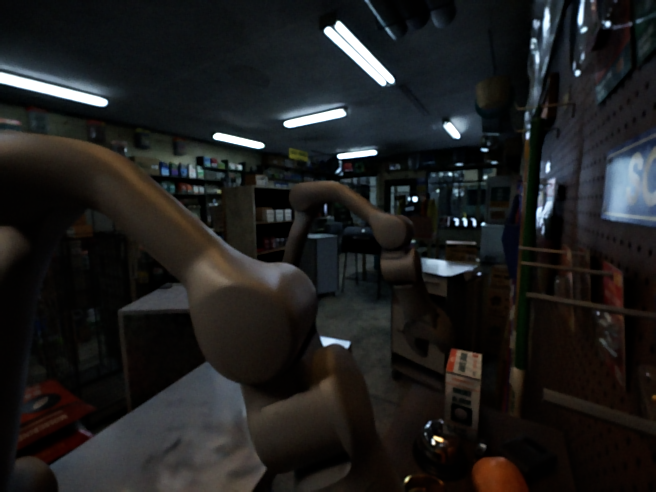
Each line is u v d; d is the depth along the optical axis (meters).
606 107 0.387
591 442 0.366
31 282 0.236
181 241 0.186
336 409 0.167
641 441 0.240
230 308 0.166
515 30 2.489
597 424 0.348
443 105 4.366
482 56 2.922
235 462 0.465
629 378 0.270
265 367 0.167
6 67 3.010
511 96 3.056
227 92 3.751
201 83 3.467
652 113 0.255
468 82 3.547
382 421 1.735
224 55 2.830
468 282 1.707
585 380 0.408
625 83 0.324
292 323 0.164
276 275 0.186
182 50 2.731
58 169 0.186
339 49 2.753
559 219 0.700
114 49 2.698
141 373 1.321
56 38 2.511
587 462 0.378
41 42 2.568
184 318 1.300
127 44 2.618
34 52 2.730
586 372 0.406
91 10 2.162
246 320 0.164
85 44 2.609
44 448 1.106
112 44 2.615
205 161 6.236
